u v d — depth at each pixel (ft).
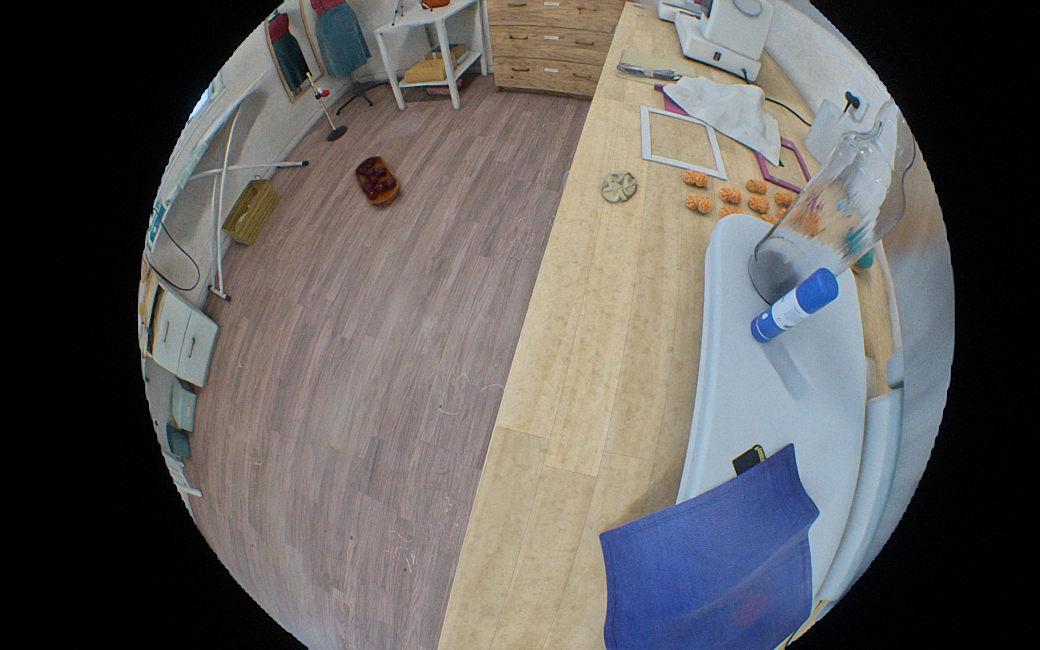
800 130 1.693
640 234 1.243
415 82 5.583
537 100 6.170
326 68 5.284
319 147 5.944
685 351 1.067
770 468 0.677
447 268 4.563
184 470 2.770
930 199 0.242
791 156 1.529
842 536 0.565
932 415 0.255
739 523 0.627
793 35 1.738
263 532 2.857
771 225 0.983
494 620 0.720
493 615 0.729
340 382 3.922
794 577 0.521
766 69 2.171
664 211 1.291
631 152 1.430
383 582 2.884
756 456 0.696
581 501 0.891
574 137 5.640
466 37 5.784
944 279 0.242
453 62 5.508
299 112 5.714
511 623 0.717
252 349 4.057
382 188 4.897
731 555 0.573
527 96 6.243
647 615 0.548
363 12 4.645
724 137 1.530
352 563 2.945
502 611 0.737
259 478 3.246
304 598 2.458
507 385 1.029
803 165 1.474
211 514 2.595
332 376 3.949
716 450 0.715
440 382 3.959
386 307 4.340
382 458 3.569
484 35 5.706
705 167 1.413
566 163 5.350
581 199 1.307
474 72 6.794
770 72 2.151
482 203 5.006
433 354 4.093
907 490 0.254
